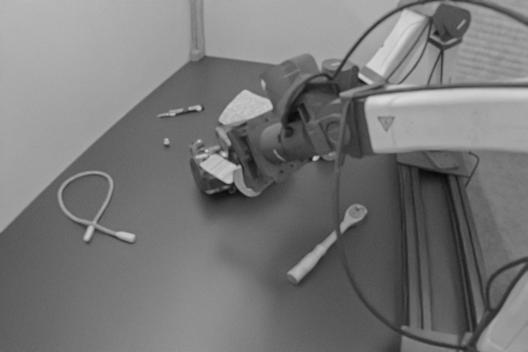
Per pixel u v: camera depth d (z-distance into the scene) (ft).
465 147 0.902
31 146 2.383
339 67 1.209
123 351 1.682
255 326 1.851
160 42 3.883
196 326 1.830
